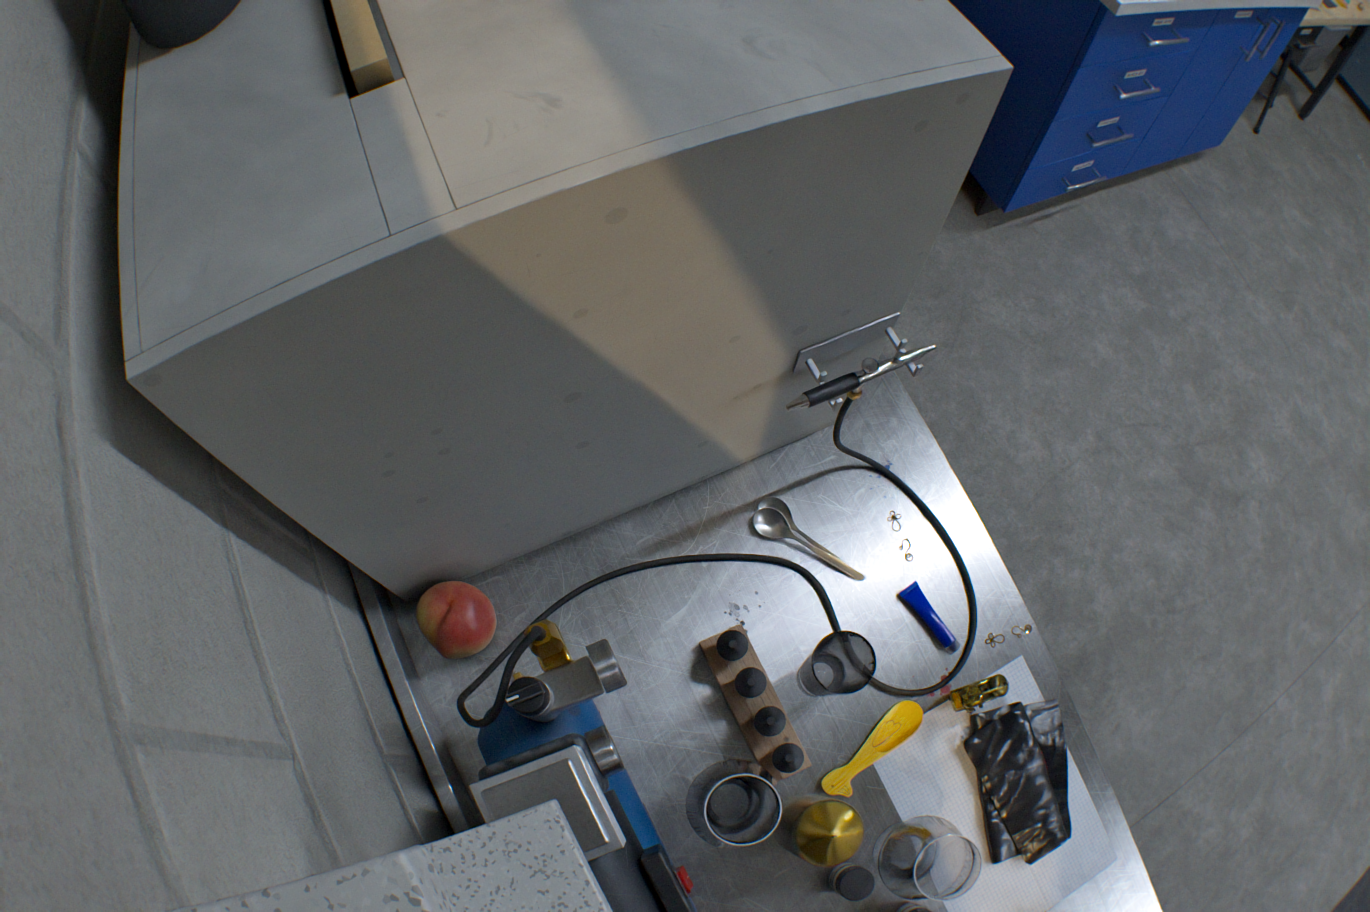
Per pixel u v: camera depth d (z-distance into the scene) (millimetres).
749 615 879
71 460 340
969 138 508
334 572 789
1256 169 2318
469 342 486
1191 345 2012
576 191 405
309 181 404
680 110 421
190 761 341
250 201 400
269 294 376
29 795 201
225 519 544
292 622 600
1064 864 763
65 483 326
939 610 881
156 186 407
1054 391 1945
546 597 884
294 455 505
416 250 391
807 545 898
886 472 934
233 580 513
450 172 404
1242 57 1692
